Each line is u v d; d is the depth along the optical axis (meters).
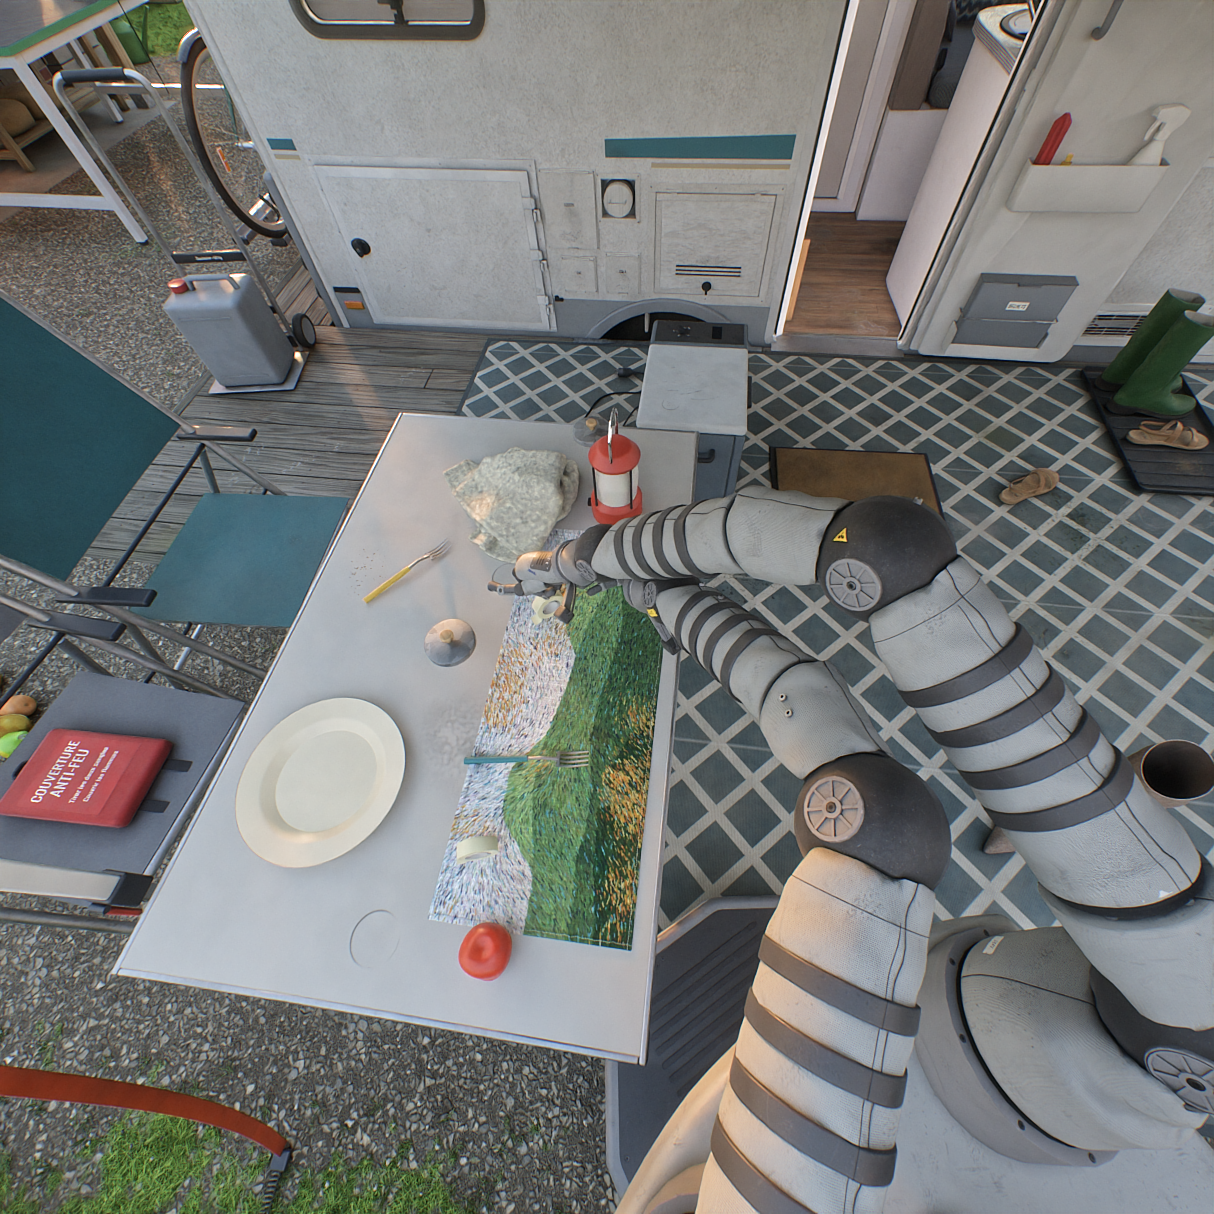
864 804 0.369
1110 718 1.582
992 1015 0.492
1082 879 0.391
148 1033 1.285
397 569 1.069
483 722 0.897
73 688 1.251
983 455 2.144
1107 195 1.852
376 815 0.810
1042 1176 0.502
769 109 1.886
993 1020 0.490
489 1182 1.118
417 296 2.599
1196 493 1.982
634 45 1.803
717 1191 0.328
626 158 2.054
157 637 1.848
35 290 3.044
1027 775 0.391
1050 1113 0.458
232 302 2.215
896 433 2.225
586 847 0.793
